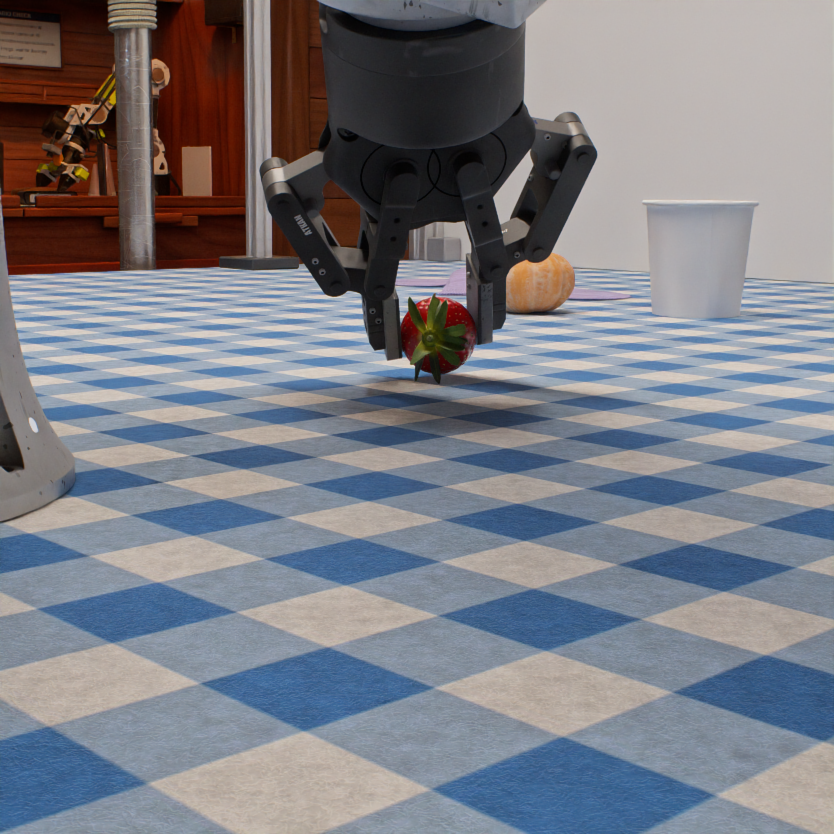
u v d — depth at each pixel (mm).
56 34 3822
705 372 642
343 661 246
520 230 581
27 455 363
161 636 259
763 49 1291
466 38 471
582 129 553
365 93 490
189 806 188
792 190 1284
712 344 759
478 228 556
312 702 227
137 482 394
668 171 1383
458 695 230
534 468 418
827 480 404
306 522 348
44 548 321
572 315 926
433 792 193
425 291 1130
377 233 550
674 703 228
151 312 922
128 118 1461
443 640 258
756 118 1304
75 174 3519
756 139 1306
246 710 223
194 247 3490
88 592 287
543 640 259
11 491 350
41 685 233
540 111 1497
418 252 1624
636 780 198
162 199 3380
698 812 188
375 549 323
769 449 452
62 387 577
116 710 222
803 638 261
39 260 3200
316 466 418
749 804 190
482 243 562
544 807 189
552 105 1484
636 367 658
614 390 582
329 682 236
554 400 553
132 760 203
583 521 352
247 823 183
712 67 1333
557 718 221
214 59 3718
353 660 247
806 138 1268
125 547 323
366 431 479
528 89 1506
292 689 232
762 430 488
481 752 207
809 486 396
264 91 1400
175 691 231
